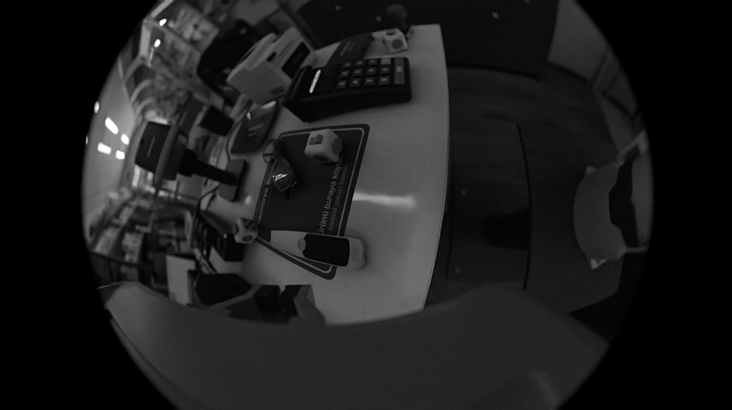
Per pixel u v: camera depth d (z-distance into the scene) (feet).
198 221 0.875
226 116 1.347
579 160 0.485
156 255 1.991
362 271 0.564
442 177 0.535
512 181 2.337
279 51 0.745
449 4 1.567
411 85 0.665
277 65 0.781
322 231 0.660
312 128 0.827
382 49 0.808
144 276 1.916
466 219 2.515
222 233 0.766
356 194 0.641
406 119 0.634
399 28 0.720
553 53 1.551
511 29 1.439
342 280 0.583
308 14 2.215
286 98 0.678
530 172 0.643
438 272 2.526
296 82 0.708
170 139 0.351
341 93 0.639
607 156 0.328
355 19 2.380
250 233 0.761
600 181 0.291
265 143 0.991
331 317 0.562
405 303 0.485
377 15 2.226
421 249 0.511
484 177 2.562
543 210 0.578
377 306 0.514
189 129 3.041
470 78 3.009
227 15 1.936
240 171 0.962
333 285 0.591
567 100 1.826
